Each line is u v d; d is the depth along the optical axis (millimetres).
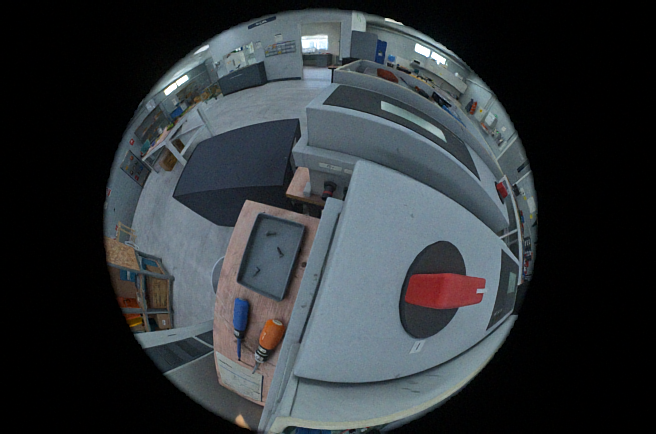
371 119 120
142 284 370
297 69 1888
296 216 306
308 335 52
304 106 1667
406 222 65
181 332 277
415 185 71
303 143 189
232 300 251
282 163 556
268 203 680
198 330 406
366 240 63
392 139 133
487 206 117
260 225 297
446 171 130
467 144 132
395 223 65
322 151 184
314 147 186
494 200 97
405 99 146
